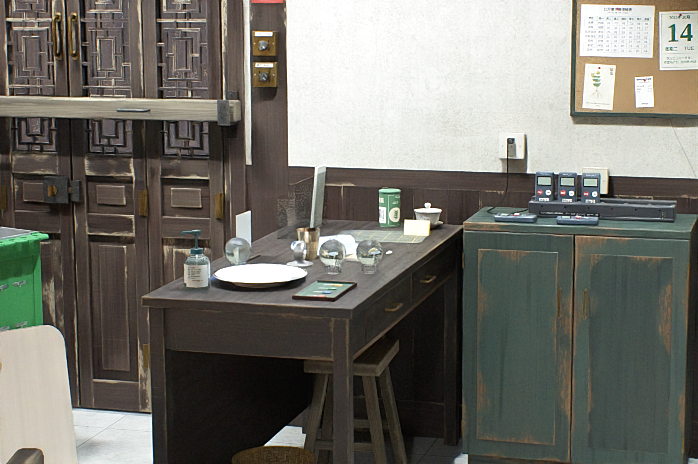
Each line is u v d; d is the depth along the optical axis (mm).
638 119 5183
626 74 5158
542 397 5029
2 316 5212
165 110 5561
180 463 4458
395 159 5442
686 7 5069
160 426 4295
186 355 4468
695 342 5249
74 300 5877
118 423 5768
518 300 5000
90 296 5865
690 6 5065
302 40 5468
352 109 5457
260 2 5484
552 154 5283
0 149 5863
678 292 4852
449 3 5299
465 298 5051
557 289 4960
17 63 5793
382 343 5038
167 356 4276
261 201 5606
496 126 5322
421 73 5366
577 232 4912
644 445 4960
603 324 4934
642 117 5161
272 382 5213
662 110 5144
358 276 4494
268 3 5479
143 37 5626
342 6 5407
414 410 5573
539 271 4965
